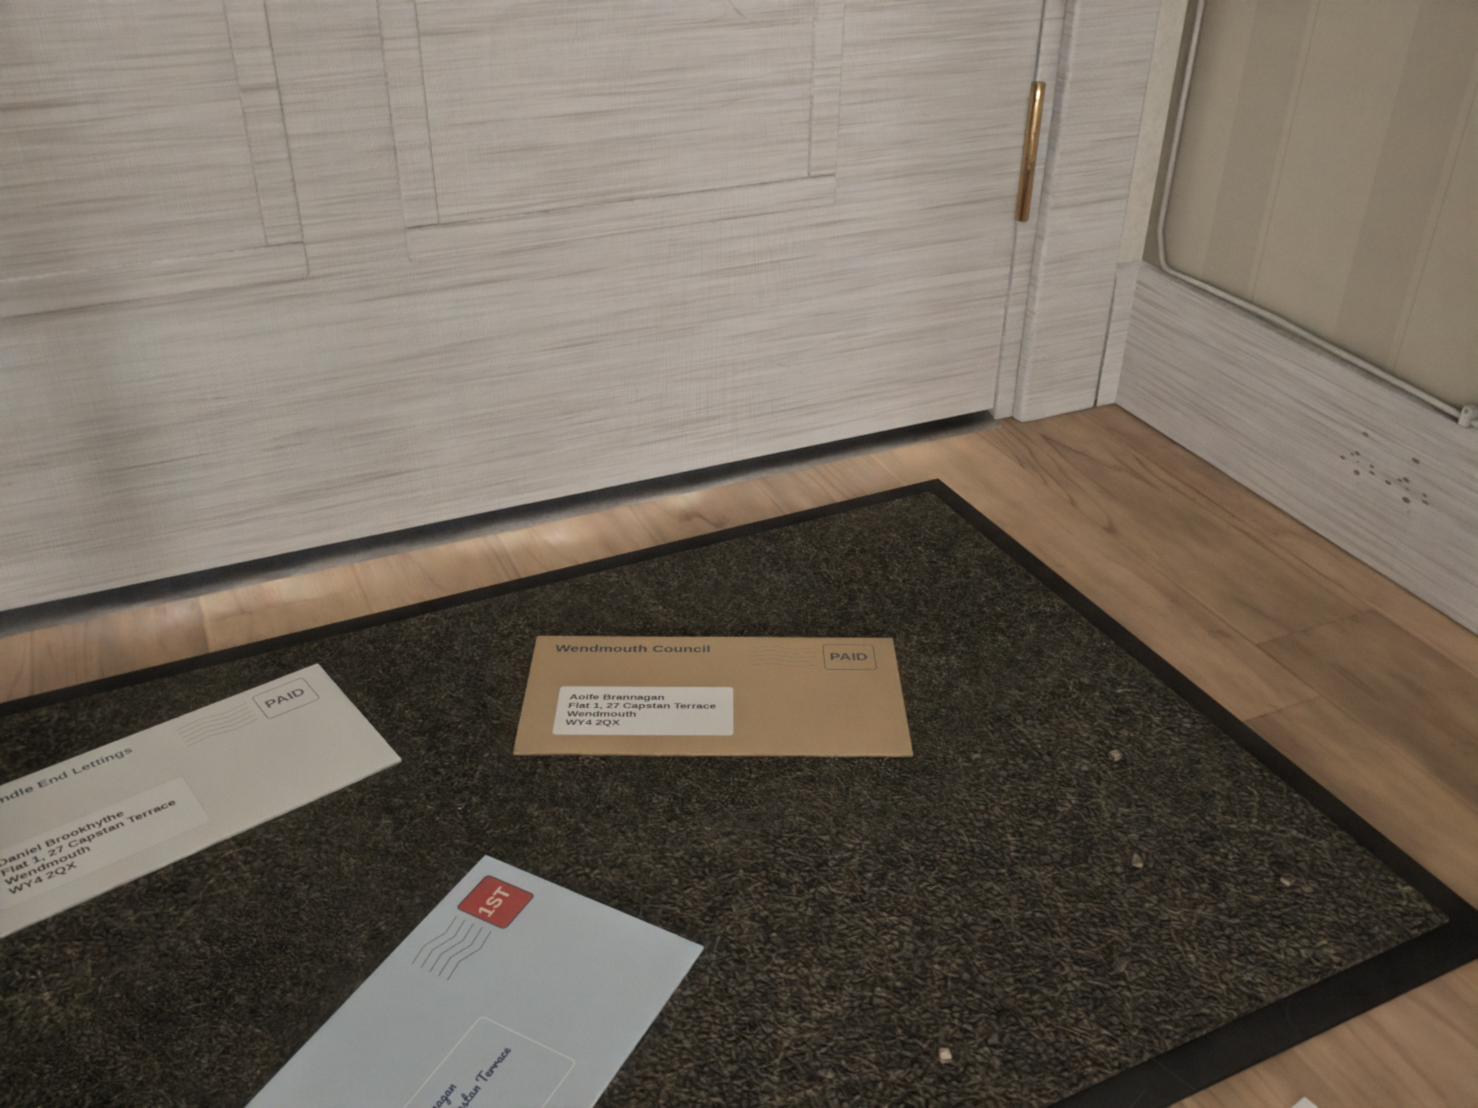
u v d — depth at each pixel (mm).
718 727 762
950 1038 588
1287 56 914
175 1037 585
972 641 838
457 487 938
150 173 759
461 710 776
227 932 635
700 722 765
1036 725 769
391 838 688
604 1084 564
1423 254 850
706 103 874
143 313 795
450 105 808
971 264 1024
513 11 796
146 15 720
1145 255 1086
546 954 623
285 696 782
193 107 751
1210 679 818
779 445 1034
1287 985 614
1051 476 1032
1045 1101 562
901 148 949
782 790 721
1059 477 1031
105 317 787
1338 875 672
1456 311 837
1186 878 669
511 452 941
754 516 978
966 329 1053
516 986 607
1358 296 903
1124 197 1034
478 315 881
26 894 651
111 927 637
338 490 902
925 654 826
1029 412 1103
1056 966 622
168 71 737
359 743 747
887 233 980
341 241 821
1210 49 976
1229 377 1010
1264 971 621
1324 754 760
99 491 836
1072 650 830
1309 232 929
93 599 875
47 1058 575
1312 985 619
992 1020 596
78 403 805
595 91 840
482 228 849
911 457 1057
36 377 788
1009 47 945
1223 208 998
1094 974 618
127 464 835
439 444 916
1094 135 994
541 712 772
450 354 887
